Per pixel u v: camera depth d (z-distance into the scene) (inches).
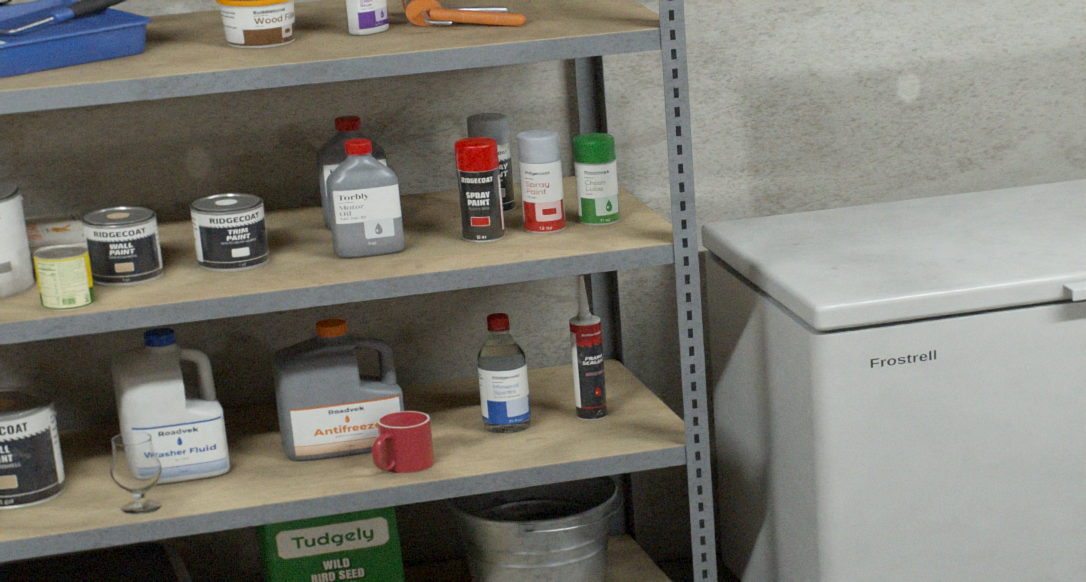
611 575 186.23
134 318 157.02
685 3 182.10
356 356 169.21
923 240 177.46
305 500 164.34
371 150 163.62
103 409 179.63
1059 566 176.63
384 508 174.33
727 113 185.85
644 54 182.49
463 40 159.13
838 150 189.41
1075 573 177.22
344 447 170.81
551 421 176.15
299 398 168.83
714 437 194.39
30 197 173.15
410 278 161.37
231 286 160.14
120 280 160.77
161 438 166.12
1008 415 171.38
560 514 184.89
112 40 156.85
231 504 163.79
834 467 168.89
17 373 176.97
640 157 185.03
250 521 163.72
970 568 174.57
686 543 196.76
